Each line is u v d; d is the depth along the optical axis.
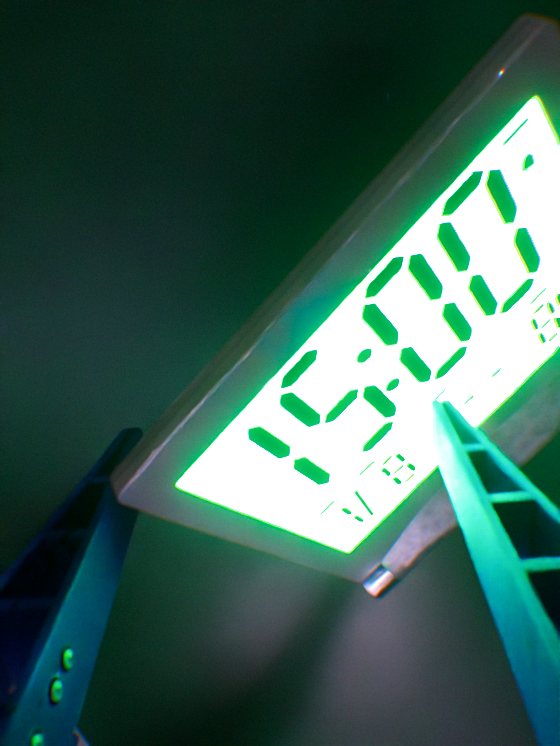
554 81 0.102
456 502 0.122
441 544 0.178
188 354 0.180
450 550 0.178
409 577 0.180
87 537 0.107
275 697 0.190
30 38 0.174
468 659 0.181
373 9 0.162
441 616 0.181
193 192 0.174
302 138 0.168
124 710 0.197
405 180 0.100
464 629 0.180
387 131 0.165
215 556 0.187
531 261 0.126
